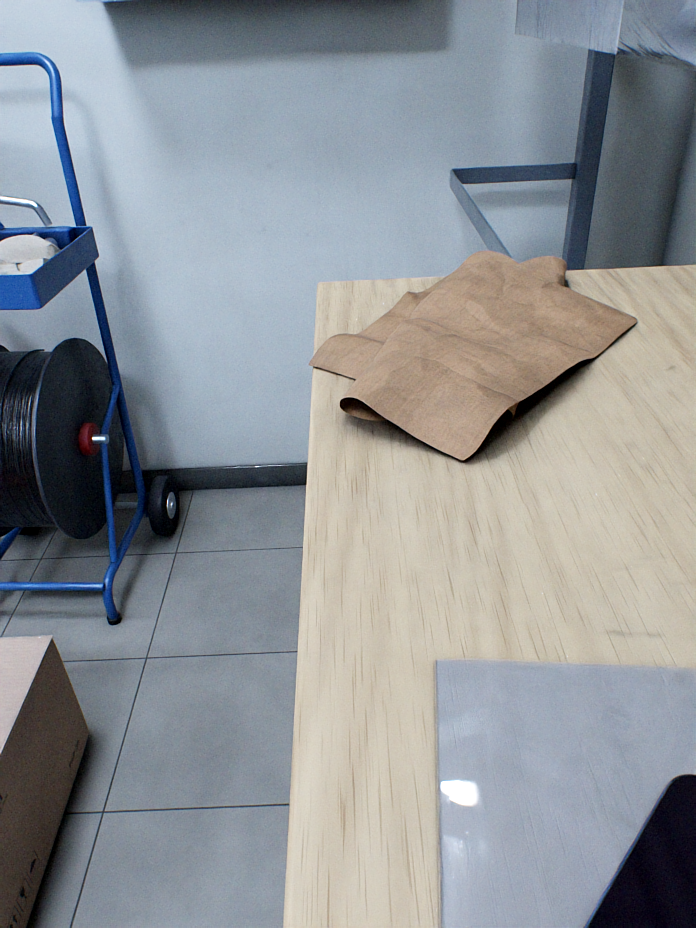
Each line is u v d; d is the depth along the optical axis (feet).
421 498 1.162
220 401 5.906
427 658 0.882
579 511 1.116
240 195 4.998
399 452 1.281
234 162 4.877
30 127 4.731
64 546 5.786
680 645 0.883
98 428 4.944
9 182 4.920
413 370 1.346
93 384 5.005
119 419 5.475
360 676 0.863
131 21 4.411
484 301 1.715
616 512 1.110
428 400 1.304
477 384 1.315
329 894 0.655
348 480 1.214
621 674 0.850
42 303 3.847
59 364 4.498
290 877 0.670
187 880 3.541
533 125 4.785
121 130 4.752
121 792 3.953
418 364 1.358
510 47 4.529
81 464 4.806
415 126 4.774
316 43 4.496
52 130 4.744
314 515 1.136
